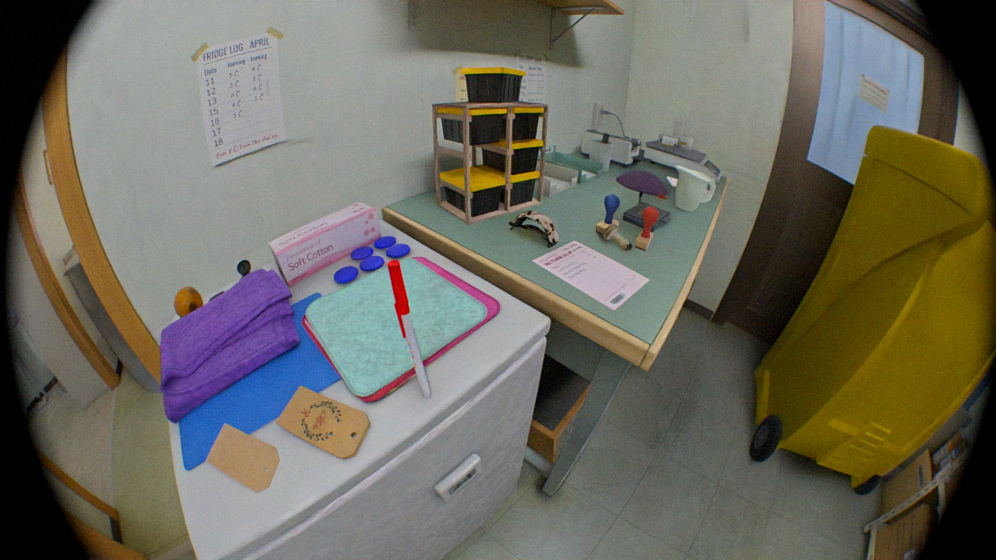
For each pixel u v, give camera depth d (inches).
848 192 28.02
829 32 16.71
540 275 16.85
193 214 12.72
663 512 28.53
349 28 15.10
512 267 17.43
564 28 30.62
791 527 20.00
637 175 30.74
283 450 7.78
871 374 15.43
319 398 9.53
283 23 11.39
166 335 8.93
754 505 25.52
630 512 29.35
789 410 28.49
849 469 17.71
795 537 18.31
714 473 31.64
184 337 9.45
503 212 23.20
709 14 30.73
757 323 52.21
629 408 42.89
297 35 12.68
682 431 38.44
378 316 13.32
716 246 52.16
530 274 16.91
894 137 10.59
